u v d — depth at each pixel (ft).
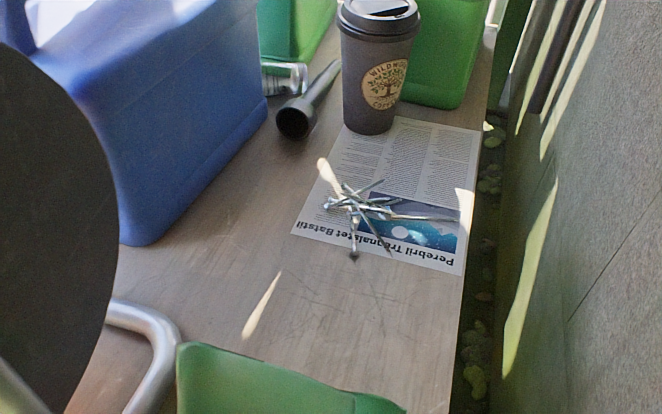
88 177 0.965
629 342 0.852
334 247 1.602
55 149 0.867
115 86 1.208
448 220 1.699
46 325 0.950
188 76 1.497
